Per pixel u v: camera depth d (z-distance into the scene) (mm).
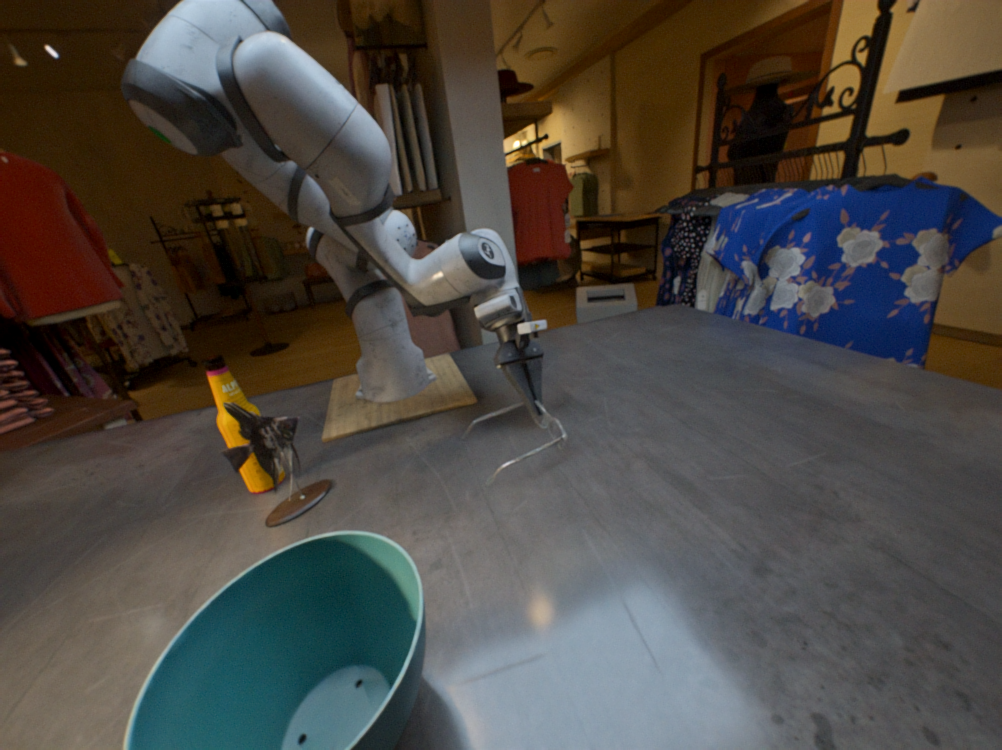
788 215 1170
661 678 327
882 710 293
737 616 364
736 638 348
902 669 314
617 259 6164
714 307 1651
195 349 4915
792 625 352
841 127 3036
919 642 330
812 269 1197
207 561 506
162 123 437
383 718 229
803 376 753
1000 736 274
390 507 556
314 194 636
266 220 6185
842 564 399
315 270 6279
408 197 2282
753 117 1930
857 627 345
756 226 1309
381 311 788
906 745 275
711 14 3811
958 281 2571
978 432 553
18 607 478
